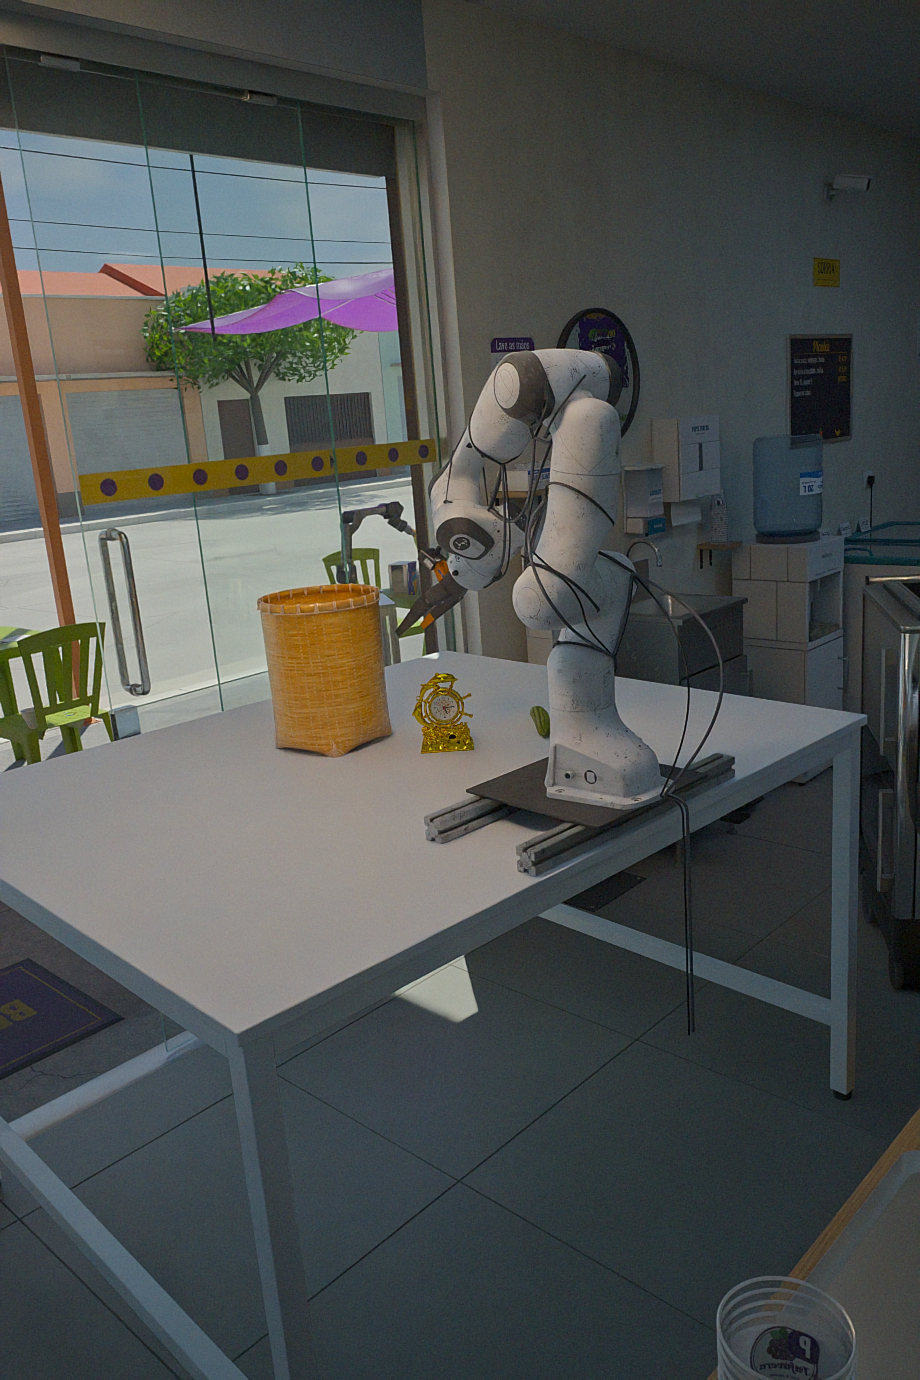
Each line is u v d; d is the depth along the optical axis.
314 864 1.716
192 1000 1.335
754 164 4.275
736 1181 2.242
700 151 3.996
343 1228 2.197
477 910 1.515
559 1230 2.146
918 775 2.684
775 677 4.365
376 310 5.751
